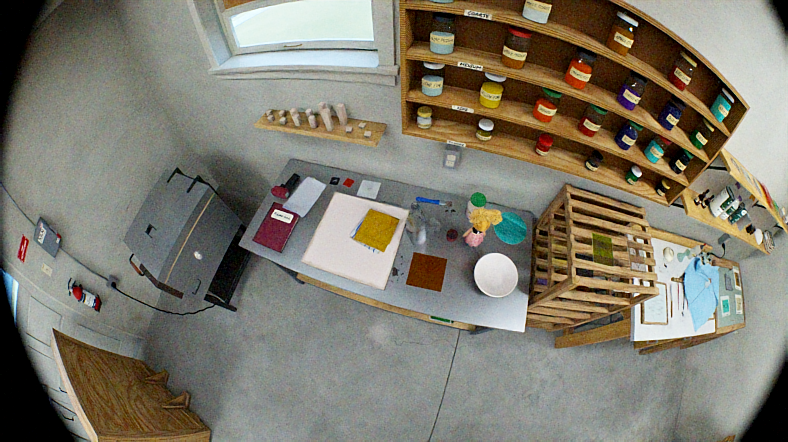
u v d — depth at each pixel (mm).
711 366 662
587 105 676
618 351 1347
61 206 501
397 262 1077
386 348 1529
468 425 1193
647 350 1203
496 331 1579
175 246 1010
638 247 782
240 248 1757
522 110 737
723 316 590
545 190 1074
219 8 759
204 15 713
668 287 828
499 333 1569
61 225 496
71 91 431
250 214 2119
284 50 955
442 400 1312
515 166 1018
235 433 1005
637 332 736
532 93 725
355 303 1709
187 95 1183
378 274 1029
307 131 1005
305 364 1430
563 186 1015
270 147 1417
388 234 1123
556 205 1058
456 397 1321
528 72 602
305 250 1100
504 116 717
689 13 252
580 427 1039
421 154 1129
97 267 849
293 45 883
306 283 1780
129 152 1148
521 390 1309
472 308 958
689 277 825
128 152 1137
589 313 1119
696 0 201
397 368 1449
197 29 743
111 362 654
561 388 1270
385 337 1574
